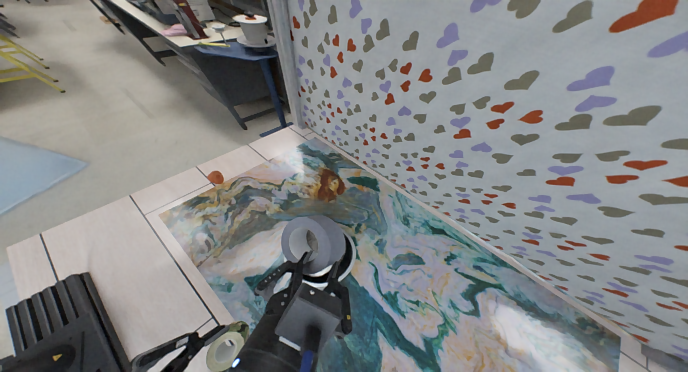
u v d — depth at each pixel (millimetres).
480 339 360
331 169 581
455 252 457
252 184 524
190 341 215
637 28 137
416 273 421
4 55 1564
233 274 390
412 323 366
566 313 399
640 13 132
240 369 119
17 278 356
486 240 473
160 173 1419
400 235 471
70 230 414
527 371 338
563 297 418
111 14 1932
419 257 443
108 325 323
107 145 1535
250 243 429
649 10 129
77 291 331
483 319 380
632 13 134
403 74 285
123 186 1329
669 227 211
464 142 306
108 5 1715
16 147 1081
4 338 839
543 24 164
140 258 393
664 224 212
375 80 331
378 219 493
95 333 298
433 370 328
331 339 341
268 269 401
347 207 506
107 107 1810
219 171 511
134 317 337
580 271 349
